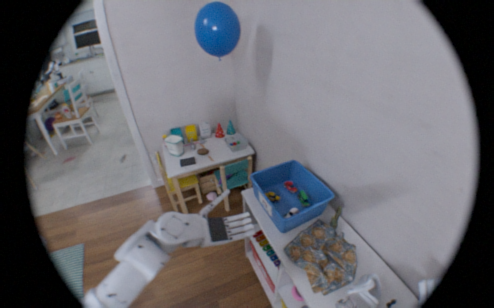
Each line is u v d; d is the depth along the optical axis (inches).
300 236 32.48
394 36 20.04
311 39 32.04
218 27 34.50
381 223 28.44
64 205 70.20
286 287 36.76
